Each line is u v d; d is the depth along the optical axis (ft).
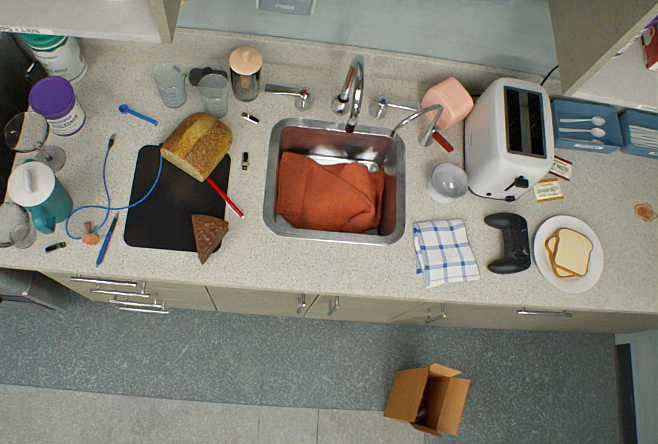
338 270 4.077
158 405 6.327
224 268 3.957
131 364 6.422
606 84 3.046
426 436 6.672
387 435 6.610
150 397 6.341
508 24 3.930
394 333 7.015
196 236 3.768
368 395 6.728
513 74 4.476
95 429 6.131
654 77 3.130
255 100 4.406
